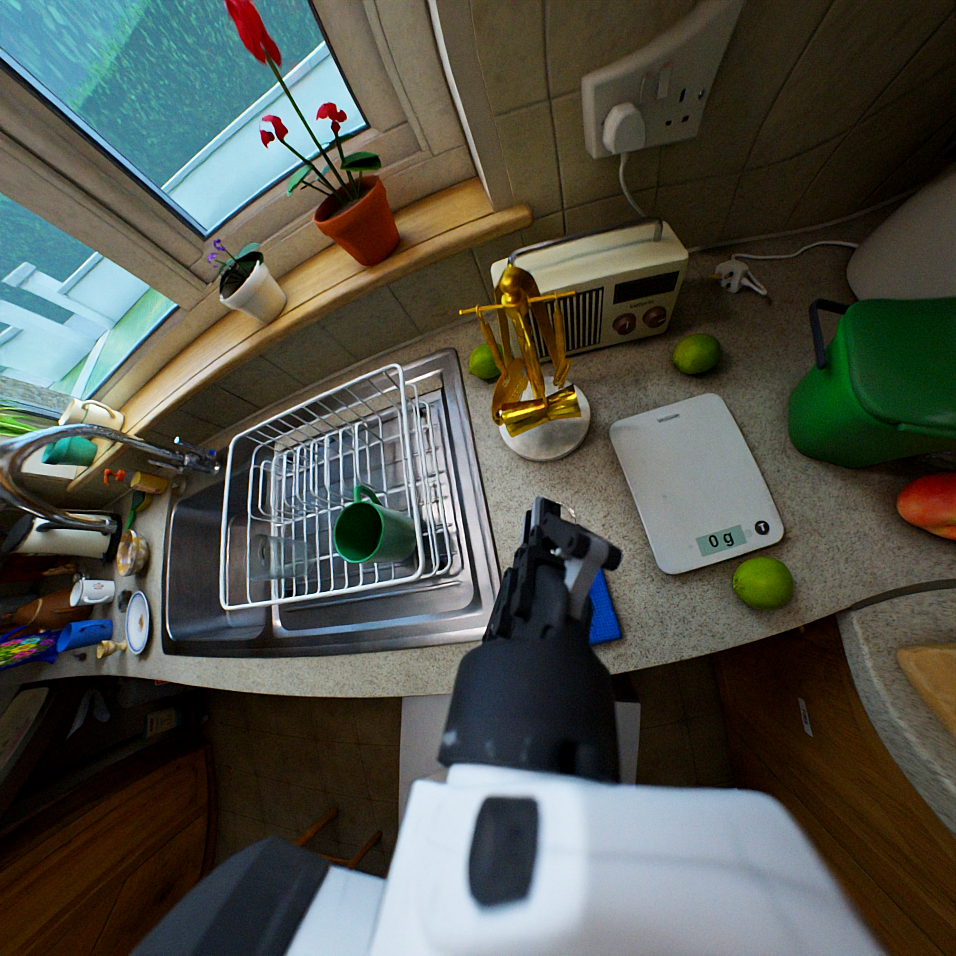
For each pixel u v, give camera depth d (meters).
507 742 0.089
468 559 0.442
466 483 0.467
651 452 0.387
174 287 0.445
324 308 0.441
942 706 0.227
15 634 0.792
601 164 0.325
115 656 0.659
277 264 0.486
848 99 0.273
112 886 1.053
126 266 0.378
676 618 0.345
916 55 0.266
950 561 0.257
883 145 0.317
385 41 0.250
